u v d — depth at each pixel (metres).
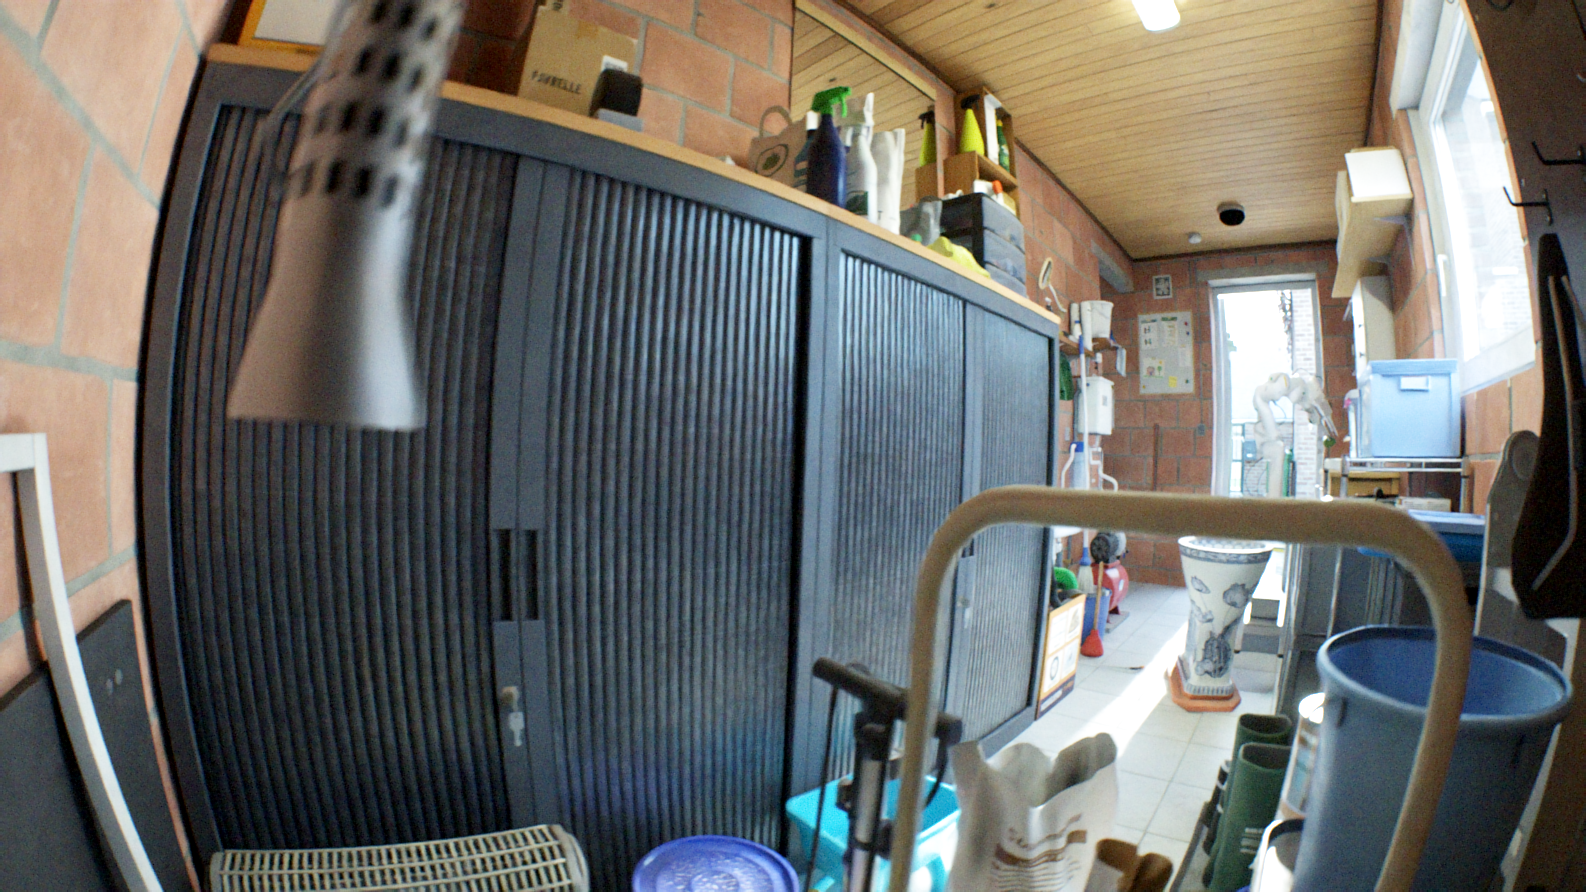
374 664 0.641
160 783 0.326
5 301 0.138
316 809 0.542
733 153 1.637
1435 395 0.945
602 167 0.874
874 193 1.326
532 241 0.814
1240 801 0.735
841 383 1.256
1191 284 3.913
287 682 0.543
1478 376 0.852
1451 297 1.053
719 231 1.054
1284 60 1.557
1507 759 0.140
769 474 1.126
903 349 1.399
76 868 0.131
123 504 0.360
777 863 0.882
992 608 1.701
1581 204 0.240
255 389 0.121
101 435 0.309
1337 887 0.246
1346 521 0.220
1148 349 4.216
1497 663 0.231
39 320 0.186
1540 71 0.268
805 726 1.159
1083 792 0.629
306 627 0.577
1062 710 2.021
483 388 0.774
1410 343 1.429
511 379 0.797
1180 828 1.114
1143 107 2.266
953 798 1.118
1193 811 1.169
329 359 0.135
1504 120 0.421
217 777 0.439
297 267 0.134
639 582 0.944
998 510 0.417
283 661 0.543
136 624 0.367
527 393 0.814
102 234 0.276
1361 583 1.084
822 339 1.192
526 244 0.807
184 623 0.442
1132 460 4.302
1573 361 0.144
